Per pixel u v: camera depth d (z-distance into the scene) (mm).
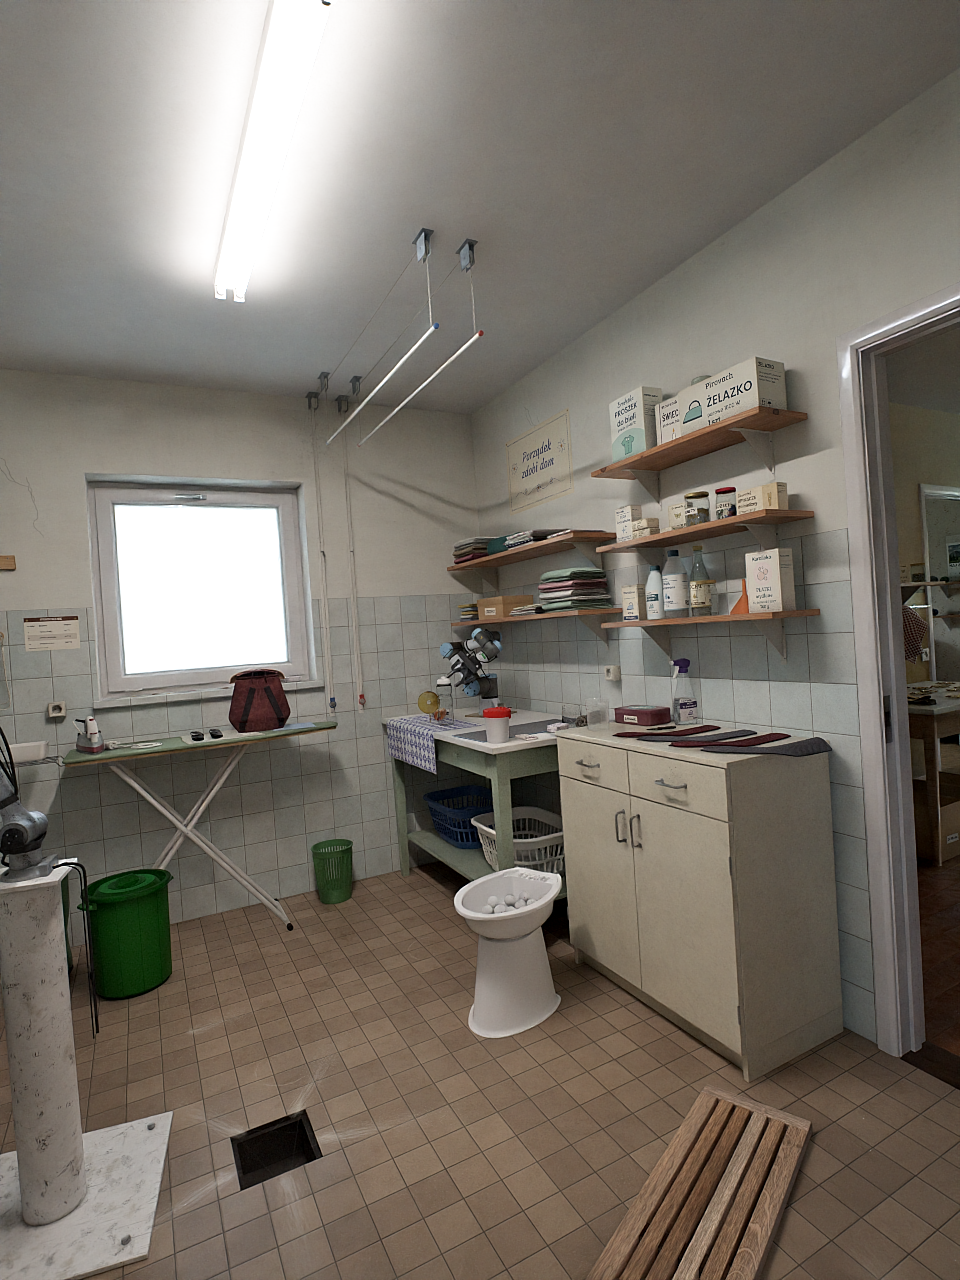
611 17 1400
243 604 3498
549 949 2657
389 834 3655
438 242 2184
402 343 2926
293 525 3602
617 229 2176
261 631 3534
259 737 2955
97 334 2643
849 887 1985
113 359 2879
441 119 1655
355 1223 1454
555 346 3065
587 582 2832
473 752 2711
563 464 3149
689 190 1997
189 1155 1682
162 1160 1654
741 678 2298
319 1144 1695
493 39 1436
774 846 1880
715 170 1913
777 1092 1769
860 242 1830
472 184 1909
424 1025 2192
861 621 1887
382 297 2516
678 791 1961
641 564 2714
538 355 3154
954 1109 1658
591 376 2922
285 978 2562
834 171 1881
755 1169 1486
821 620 2014
